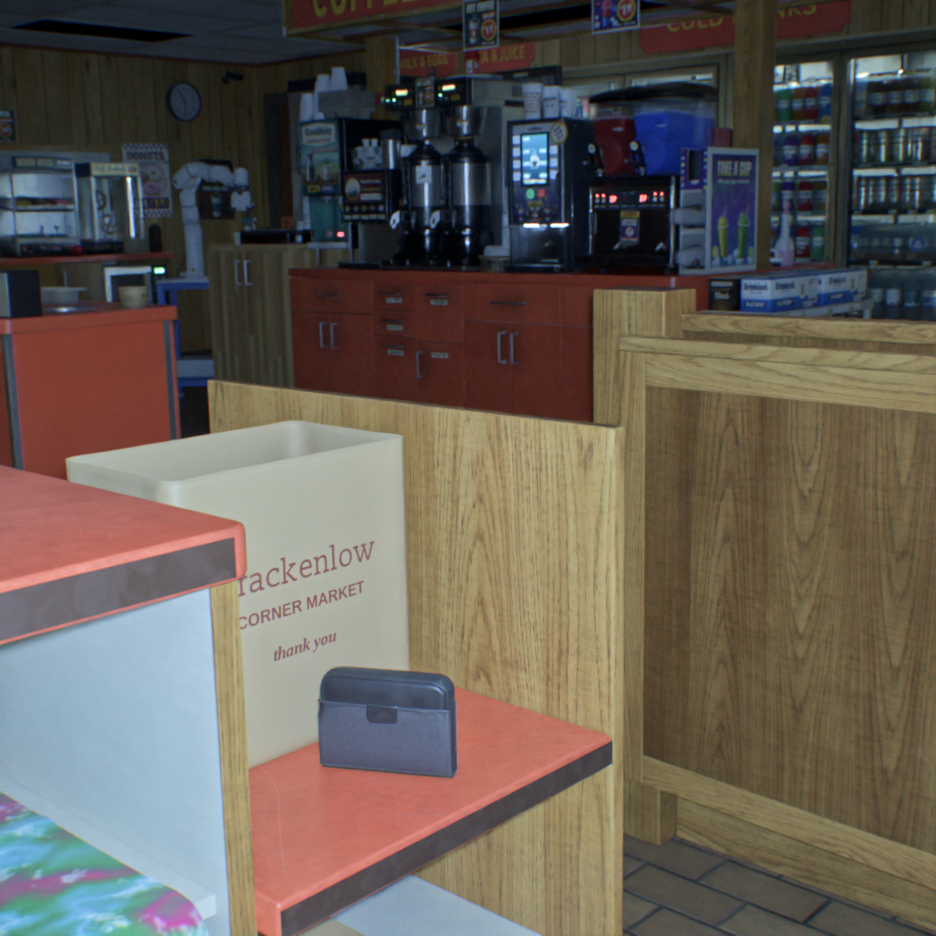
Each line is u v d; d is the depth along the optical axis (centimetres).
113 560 84.2
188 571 88.4
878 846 197.6
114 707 106.3
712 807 219.2
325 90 674.1
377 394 633.4
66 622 81.9
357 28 647.8
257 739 122.5
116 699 105.9
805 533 198.5
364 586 130.8
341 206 671.9
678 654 219.6
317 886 101.4
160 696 101.1
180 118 985.2
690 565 214.9
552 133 548.3
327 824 111.1
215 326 714.4
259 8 762.4
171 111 980.1
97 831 110.7
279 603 122.7
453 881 149.1
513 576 135.1
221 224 1030.0
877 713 194.5
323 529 125.7
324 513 125.6
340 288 639.6
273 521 121.0
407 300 609.0
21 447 365.0
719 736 216.1
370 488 129.8
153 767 103.6
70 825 111.9
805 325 202.5
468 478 137.3
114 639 104.6
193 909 98.3
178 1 732.0
